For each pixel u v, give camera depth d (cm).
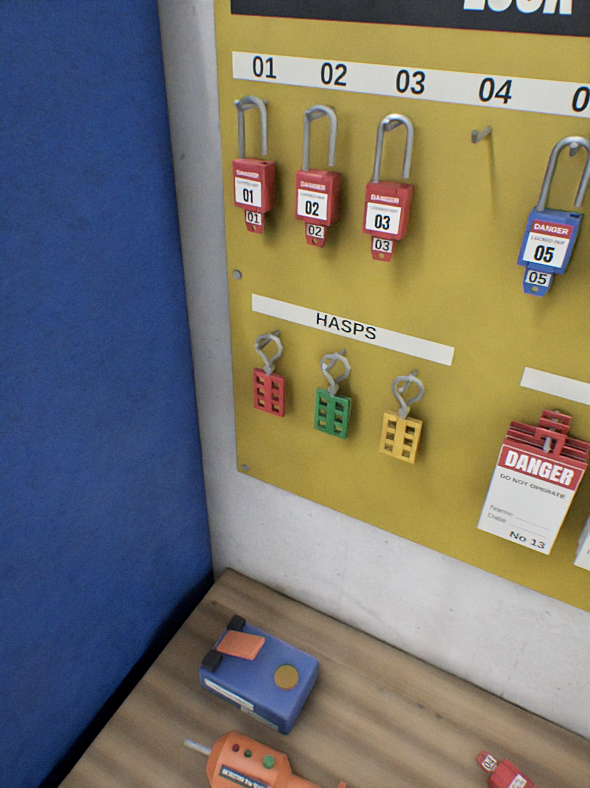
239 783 72.3
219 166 63.4
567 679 79.2
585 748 82.1
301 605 99.4
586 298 51.1
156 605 92.8
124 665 89.5
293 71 52.9
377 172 51.4
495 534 63.9
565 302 52.2
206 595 100.6
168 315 73.1
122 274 63.6
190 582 101.3
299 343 69.1
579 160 46.0
